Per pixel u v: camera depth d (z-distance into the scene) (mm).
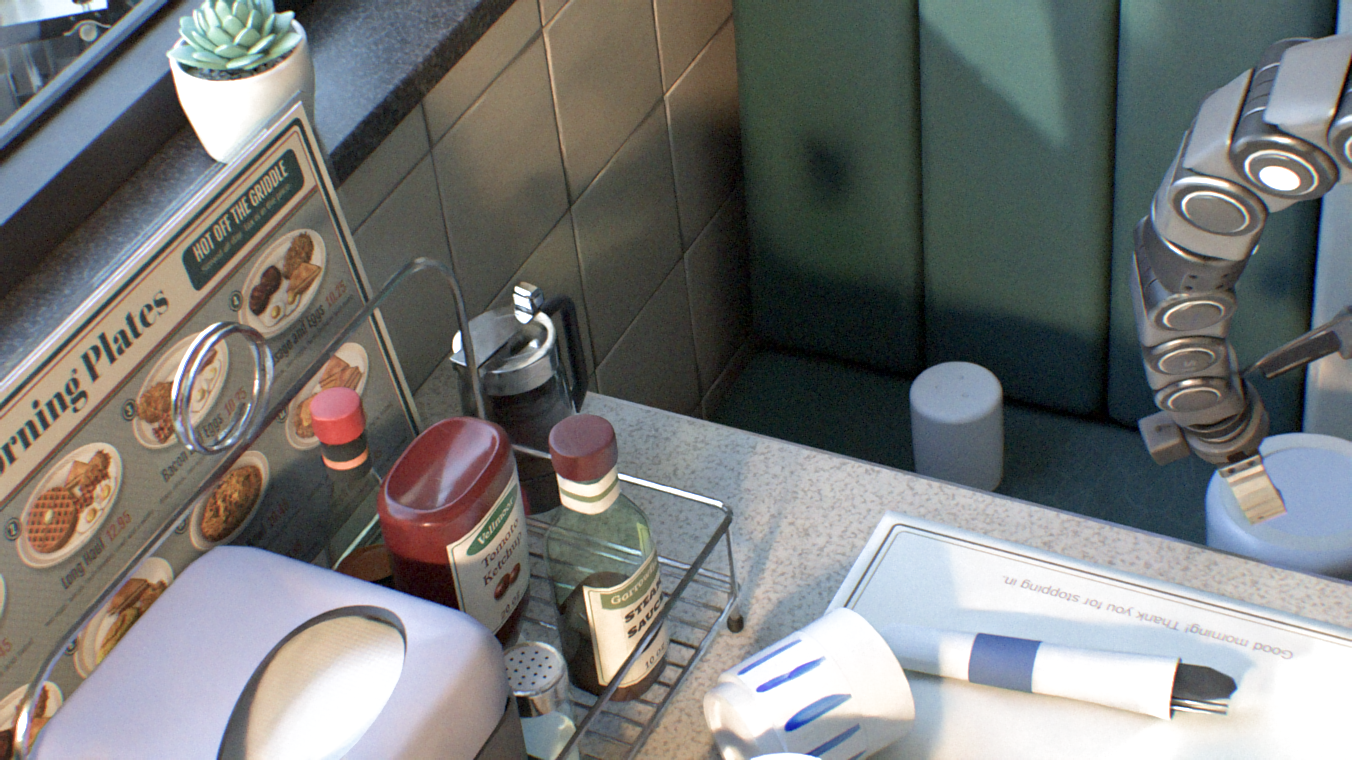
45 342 1318
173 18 1672
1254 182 1218
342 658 1306
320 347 1503
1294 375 1978
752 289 2178
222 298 1426
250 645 1287
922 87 1984
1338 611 1514
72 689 1355
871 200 2063
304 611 1302
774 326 2184
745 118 2077
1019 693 1489
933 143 2004
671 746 1484
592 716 1379
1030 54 1919
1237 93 1227
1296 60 1196
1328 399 1971
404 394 1576
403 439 1579
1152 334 1380
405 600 1301
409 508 1344
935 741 1467
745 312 2289
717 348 2250
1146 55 1875
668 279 2129
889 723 1422
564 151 1916
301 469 1498
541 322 1595
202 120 1580
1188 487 2031
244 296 1441
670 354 2164
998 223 2019
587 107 1933
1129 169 1936
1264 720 1456
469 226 1812
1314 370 1965
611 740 1441
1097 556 1568
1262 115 1195
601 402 1723
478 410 1545
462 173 1787
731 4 2123
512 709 1306
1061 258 2010
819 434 2120
